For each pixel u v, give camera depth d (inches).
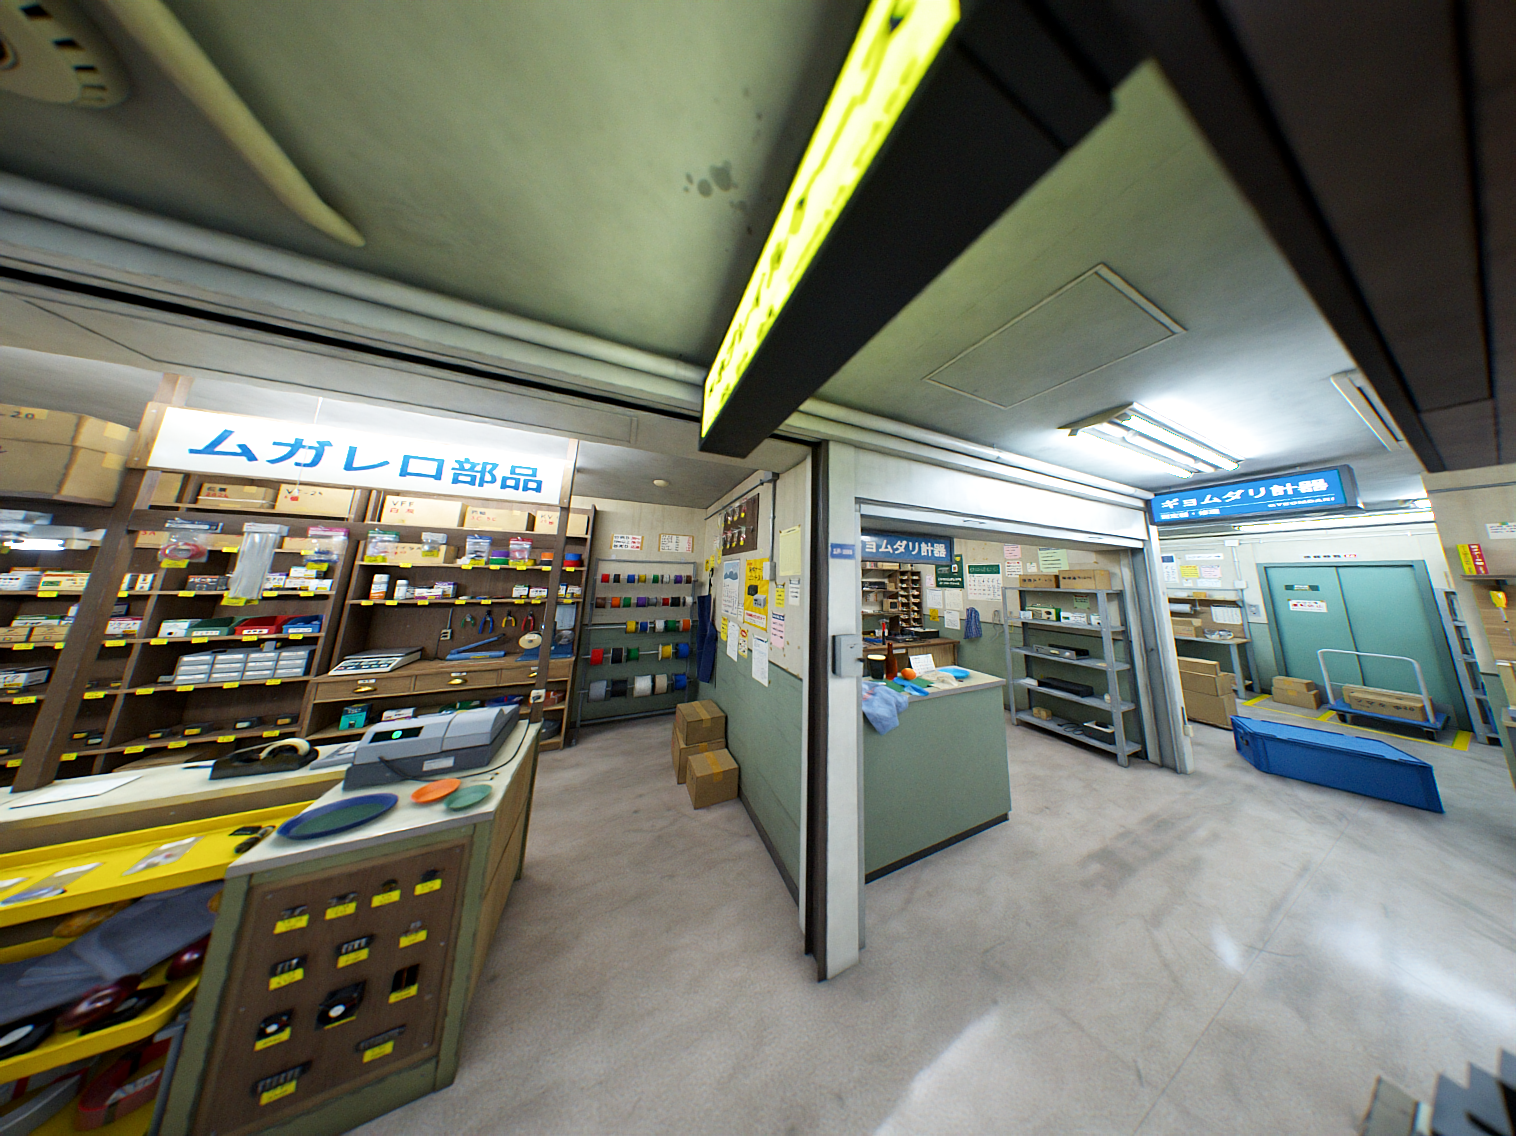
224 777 38.22
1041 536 73.88
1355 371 39.09
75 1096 27.32
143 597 72.61
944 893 50.27
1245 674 152.83
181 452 42.46
